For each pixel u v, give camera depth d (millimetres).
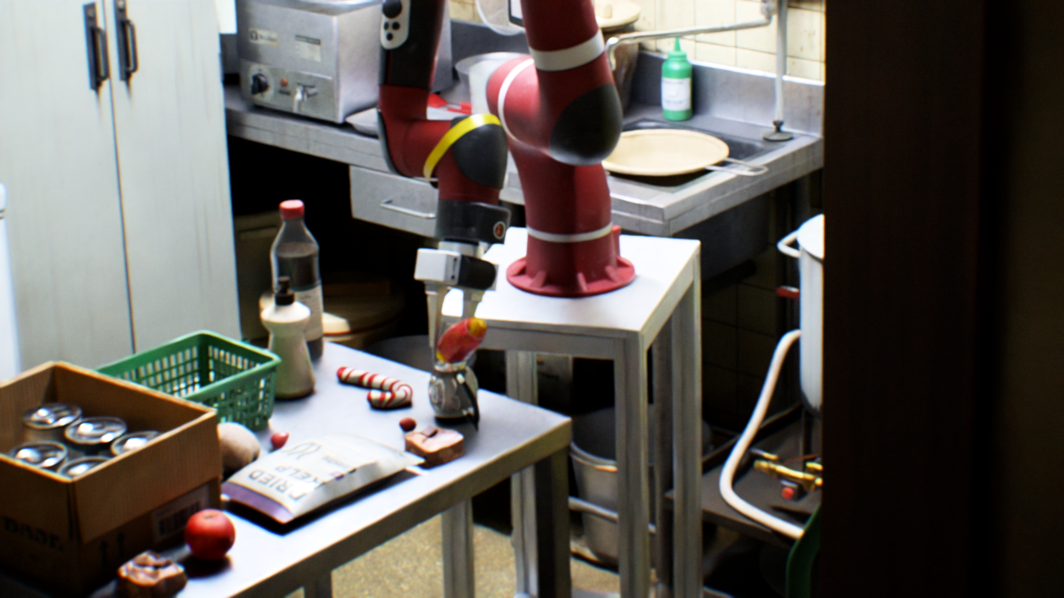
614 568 4298
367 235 5253
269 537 2765
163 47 4429
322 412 3134
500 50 4780
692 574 3817
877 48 1805
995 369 1841
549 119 3219
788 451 4178
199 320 4626
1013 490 1858
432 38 3154
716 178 4053
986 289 1810
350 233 5291
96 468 2621
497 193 3062
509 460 2995
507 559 4347
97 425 2839
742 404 4618
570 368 4521
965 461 1845
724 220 4135
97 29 4260
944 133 1783
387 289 4824
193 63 4497
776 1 4265
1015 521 1864
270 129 4547
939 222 1806
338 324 4693
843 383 1909
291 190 5035
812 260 3896
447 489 2903
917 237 1823
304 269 3264
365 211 4414
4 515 2692
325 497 2821
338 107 4421
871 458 1908
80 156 4311
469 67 4683
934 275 1821
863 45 1813
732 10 4394
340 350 3357
